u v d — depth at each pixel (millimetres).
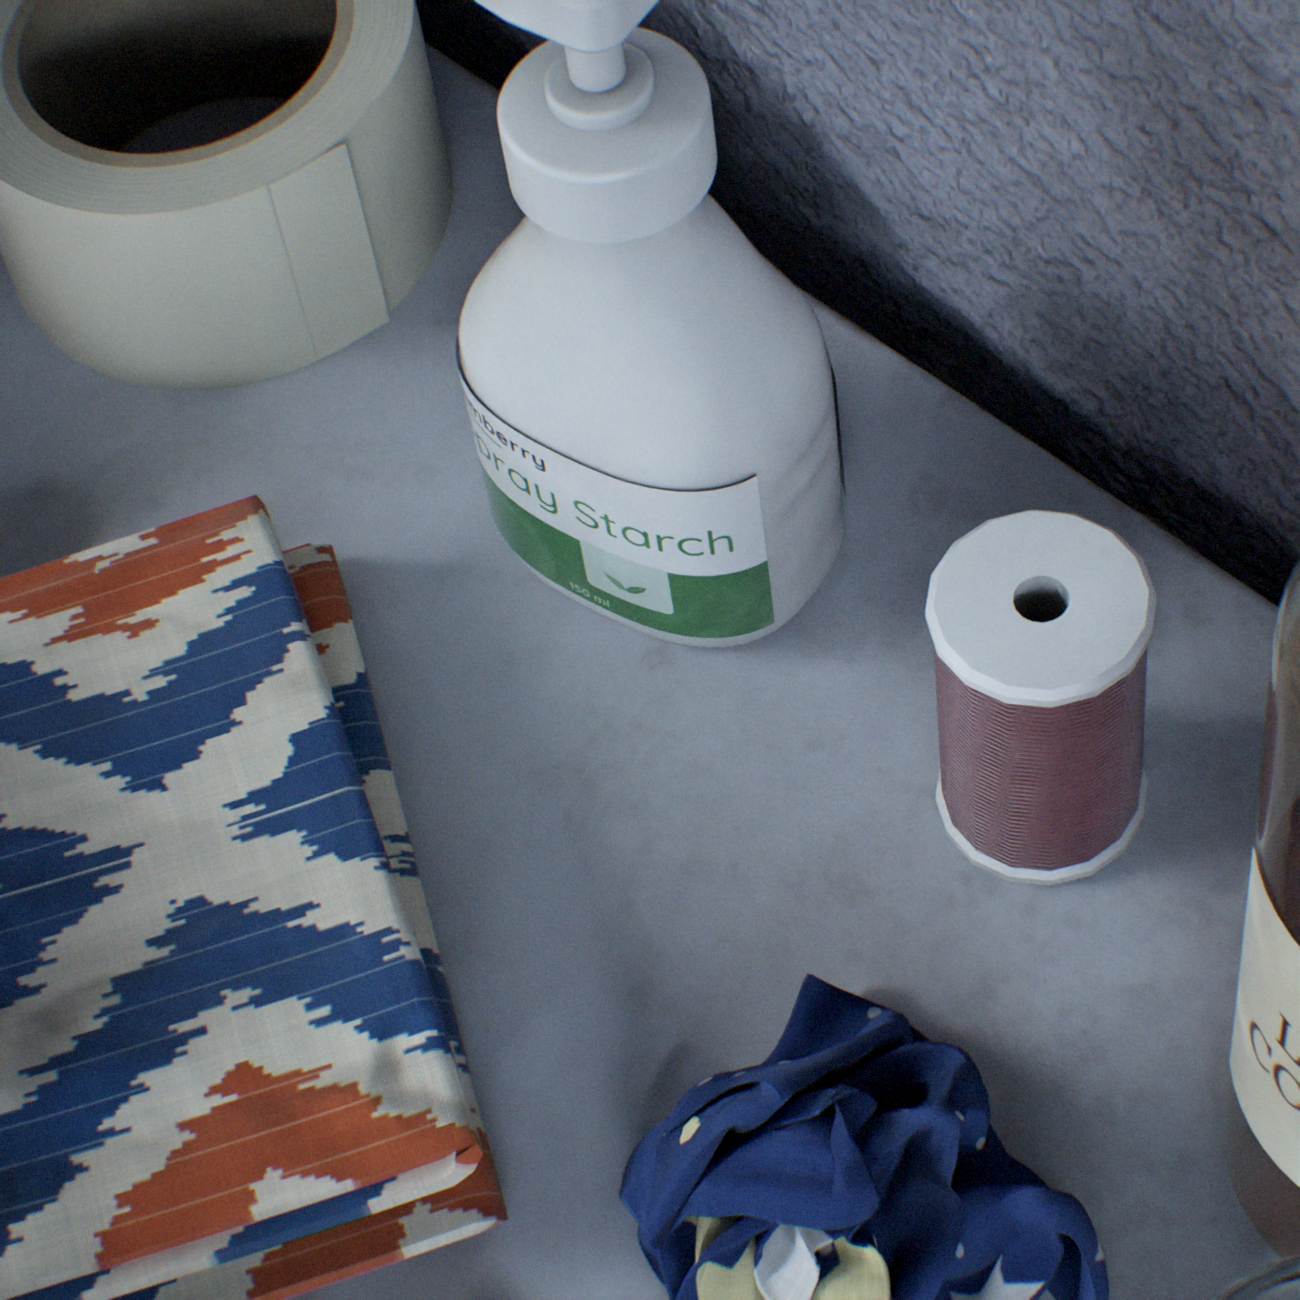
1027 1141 498
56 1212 472
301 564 557
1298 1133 444
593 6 445
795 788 536
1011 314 593
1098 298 568
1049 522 493
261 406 588
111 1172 476
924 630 551
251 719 522
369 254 580
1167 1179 493
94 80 609
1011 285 586
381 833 525
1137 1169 494
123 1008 491
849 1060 481
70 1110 481
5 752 520
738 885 527
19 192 557
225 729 521
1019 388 609
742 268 504
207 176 555
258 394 589
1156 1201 491
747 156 623
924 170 581
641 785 538
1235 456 571
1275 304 531
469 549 567
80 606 538
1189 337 556
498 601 560
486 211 610
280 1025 488
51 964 496
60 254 567
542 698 549
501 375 515
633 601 542
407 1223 487
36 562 572
